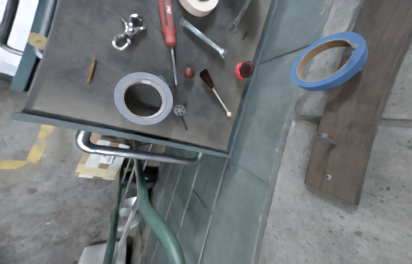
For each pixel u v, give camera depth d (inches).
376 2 12.82
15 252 40.98
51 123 11.08
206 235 22.88
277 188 15.46
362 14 13.23
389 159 10.49
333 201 11.94
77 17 11.62
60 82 11.46
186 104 15.96
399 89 11.10
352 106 11.70
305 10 19.13
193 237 25.11
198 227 24.68
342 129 11.74
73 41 11.59
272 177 16.39
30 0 30.78
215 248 20.49
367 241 10.45
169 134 15.41
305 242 12.76
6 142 37.86
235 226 18.62
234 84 18.71
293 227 13.60
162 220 12.49
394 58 10.96
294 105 16.58
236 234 18.24
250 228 16.90
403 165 10.08
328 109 12.81
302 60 13.33
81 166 38.41
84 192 44.80
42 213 41.78
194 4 14.40
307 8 18.99
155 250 36.19
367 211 10.65
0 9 29.58
